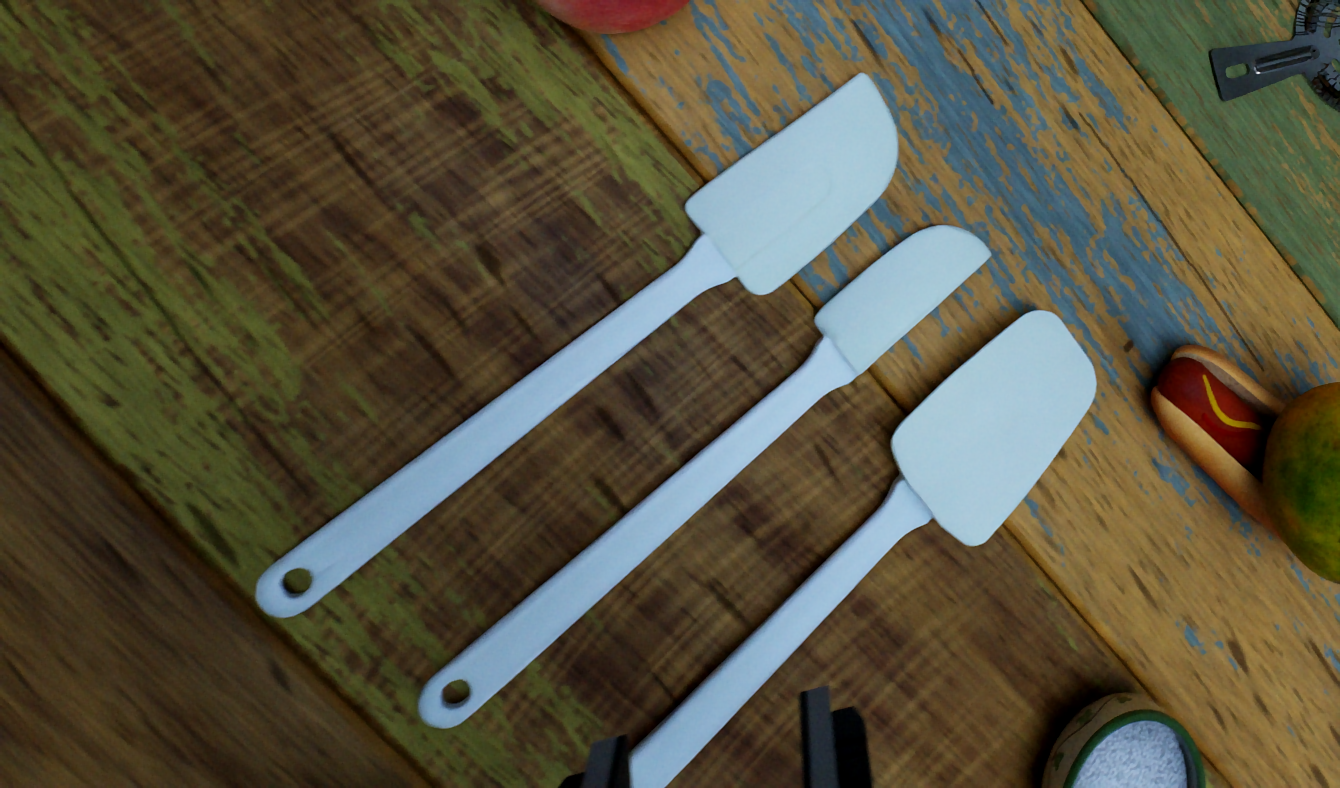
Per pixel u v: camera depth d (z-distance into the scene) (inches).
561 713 12.78
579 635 13.04
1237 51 19.54
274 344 12.31
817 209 15.17
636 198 14.43
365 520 12.12
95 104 12.02
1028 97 17.50
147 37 12.38
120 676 10.99
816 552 14.49
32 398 11.22
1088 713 14.83
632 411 13.85
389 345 12.81
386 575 12.31
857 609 14.57
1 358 11.18
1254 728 16.89
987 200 16.77
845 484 14.85
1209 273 18.36
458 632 12.50
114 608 11.12
